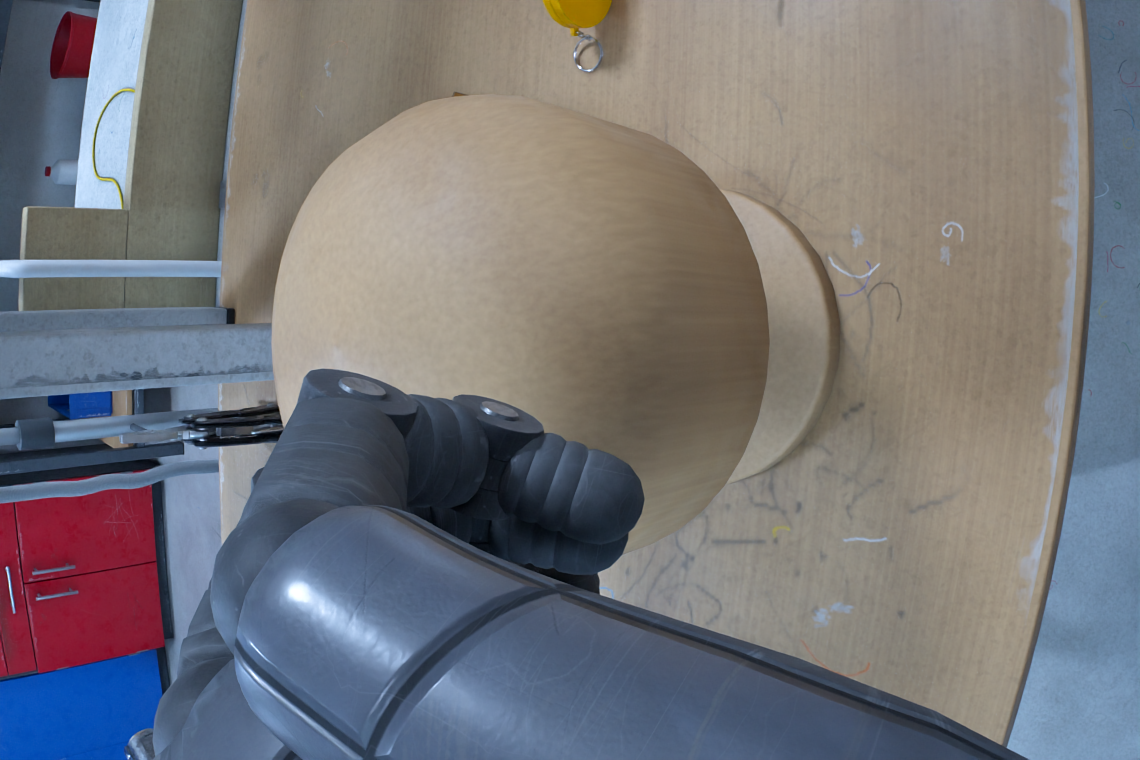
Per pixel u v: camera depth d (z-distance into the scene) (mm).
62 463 2330
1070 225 303
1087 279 306
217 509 2547
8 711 2409
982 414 336
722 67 407
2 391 388
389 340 245
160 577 2866
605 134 264
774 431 387
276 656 51
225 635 58
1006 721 328
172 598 2882
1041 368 317
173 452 2650
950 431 346
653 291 238
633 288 234
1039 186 311
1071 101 296
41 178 2711
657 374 240
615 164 249
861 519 376
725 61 405
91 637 2598
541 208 232
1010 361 326
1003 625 331
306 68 643
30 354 399
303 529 56
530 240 229
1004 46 312
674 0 421
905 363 359
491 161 238
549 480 105
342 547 54
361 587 51
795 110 383
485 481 106
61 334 414
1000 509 332
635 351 233
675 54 424
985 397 335
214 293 853
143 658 2871
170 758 59
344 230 259
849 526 380
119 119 1057
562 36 471
